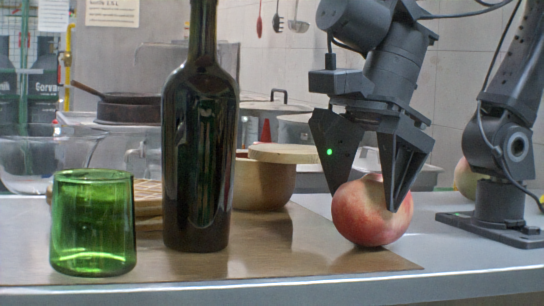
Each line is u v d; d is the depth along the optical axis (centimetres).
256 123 247.5
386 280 79.5
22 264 76.6
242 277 76.6
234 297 74.6
